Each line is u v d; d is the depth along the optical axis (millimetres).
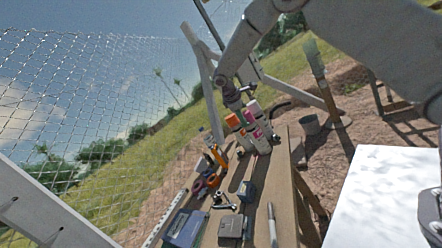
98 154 26106
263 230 350
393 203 374
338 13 193
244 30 277
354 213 402
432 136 948
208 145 814
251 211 414
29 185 506
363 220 379
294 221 329
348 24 193
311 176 1207
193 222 476
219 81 394
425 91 186
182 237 447
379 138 1147
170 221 594
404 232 324
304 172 1280
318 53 1211
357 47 201
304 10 212
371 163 488
